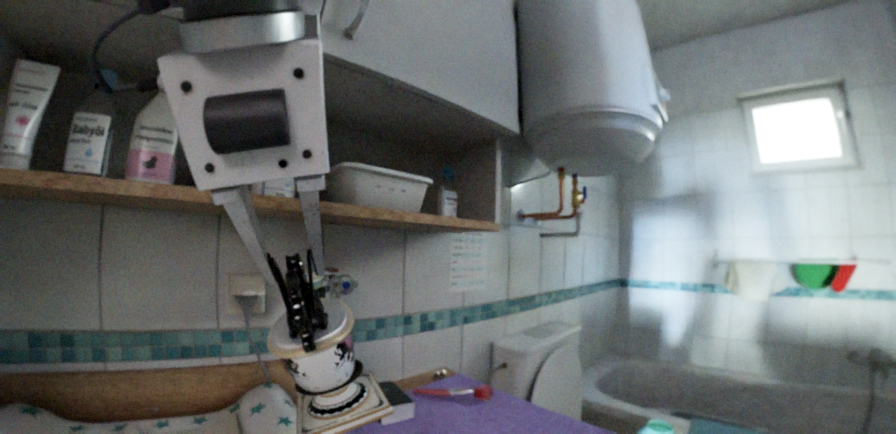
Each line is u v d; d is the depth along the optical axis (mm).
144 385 327
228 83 128
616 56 677
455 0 507
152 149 294
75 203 283
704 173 1390
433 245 769
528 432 462
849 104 803
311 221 223
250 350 471
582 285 1371
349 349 232
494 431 469
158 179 302
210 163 150
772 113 1134
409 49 435
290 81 143
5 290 206
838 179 854
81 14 174
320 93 155
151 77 326
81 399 256
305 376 203
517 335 957
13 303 213
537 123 804
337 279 514
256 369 459
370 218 447
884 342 649
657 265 1579
